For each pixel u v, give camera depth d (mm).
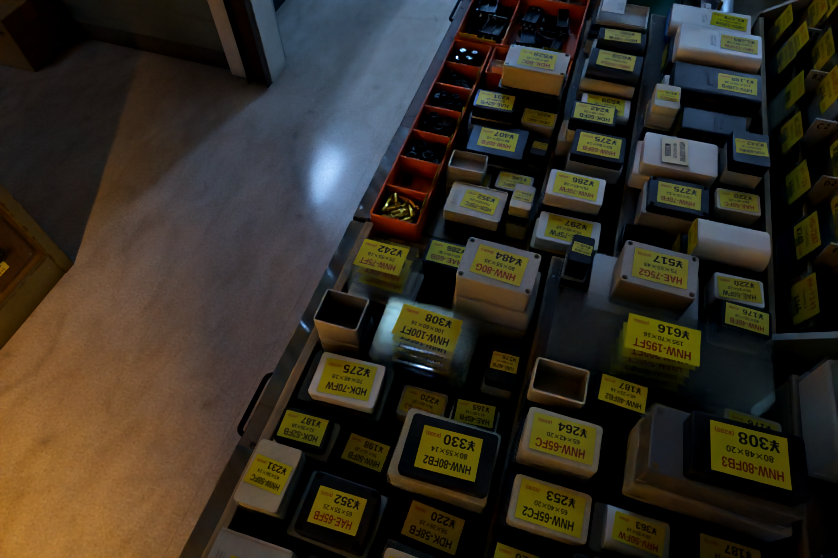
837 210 686
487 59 927
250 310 1563
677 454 429
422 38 2300
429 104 892
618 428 526
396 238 760
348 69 2181
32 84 2112
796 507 408
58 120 2001
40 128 1977
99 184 1829
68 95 2079
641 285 558
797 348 623
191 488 1294
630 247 585
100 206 1776
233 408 1402
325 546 512
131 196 1801
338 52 2242
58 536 1237
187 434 1365
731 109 764
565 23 1020
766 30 999
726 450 410
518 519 457
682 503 448
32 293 1539
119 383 1439
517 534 483
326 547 511
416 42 2284
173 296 1588
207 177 1850
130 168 1871
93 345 1500
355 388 564
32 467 1320
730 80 778
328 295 612
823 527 438
